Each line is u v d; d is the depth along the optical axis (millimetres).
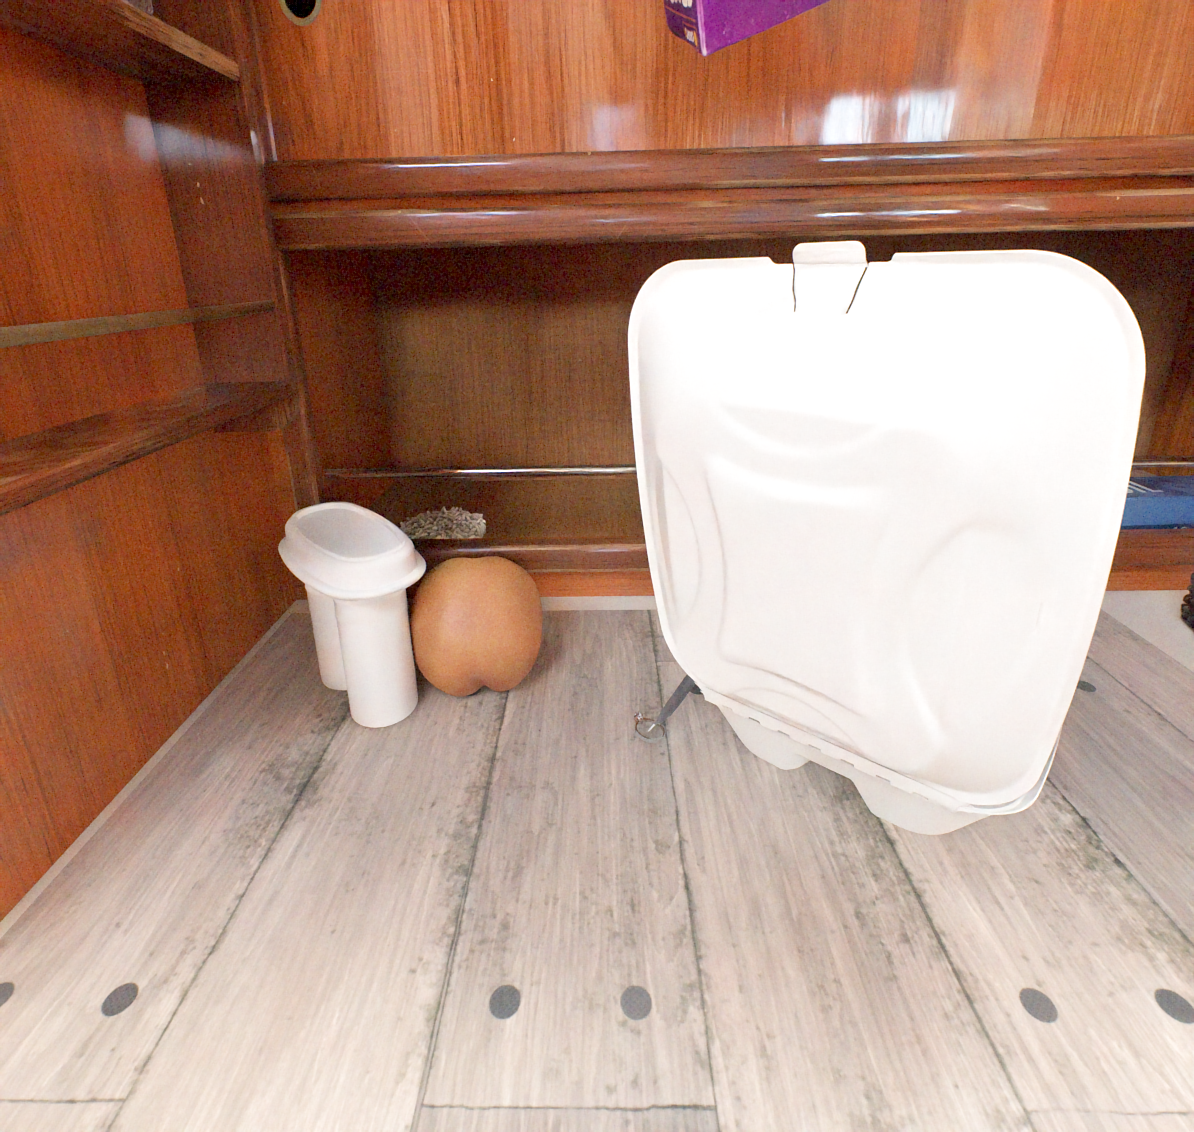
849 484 206
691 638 290
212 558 446
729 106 454
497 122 461
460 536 605
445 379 791
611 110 457
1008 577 200
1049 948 268
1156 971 258
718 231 454
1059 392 175
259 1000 255
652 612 534
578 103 456
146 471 383
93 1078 232
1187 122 461
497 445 816
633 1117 218
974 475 181
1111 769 360
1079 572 199
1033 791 288
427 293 759
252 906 294
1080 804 337
